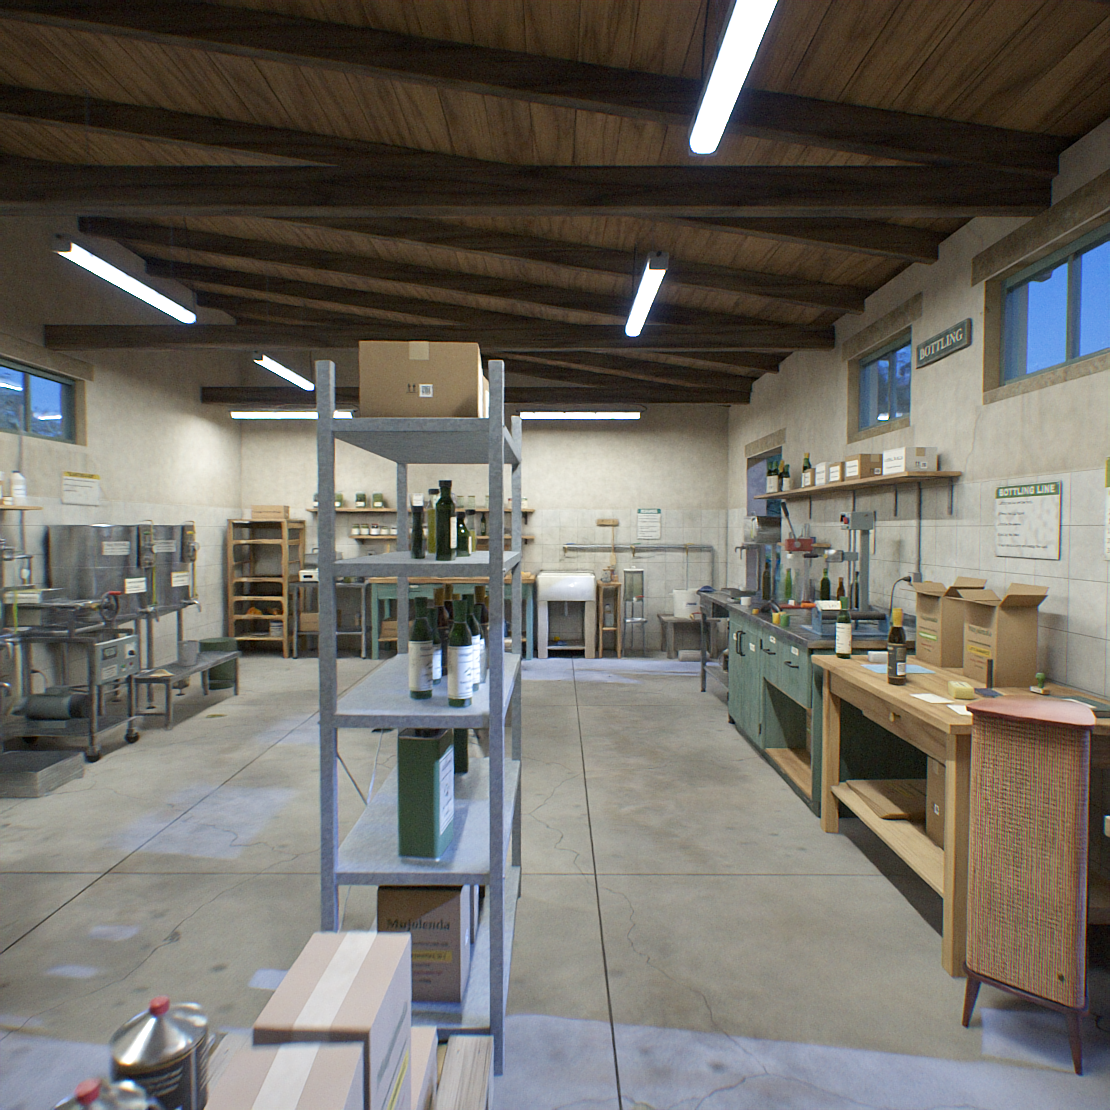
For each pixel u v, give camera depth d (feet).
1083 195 9.006
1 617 13.412
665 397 24.695
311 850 10.613
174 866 10.106
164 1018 5.024
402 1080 3.709
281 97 11.458
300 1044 3.163
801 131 9.459
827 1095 6.040
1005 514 10.532
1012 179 9.600
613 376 27.447
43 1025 6.875
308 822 11.621
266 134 12.431
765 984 7.509
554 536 27.967
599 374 27.446
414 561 6.398
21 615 14.824
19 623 14.829
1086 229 9.175
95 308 19.100
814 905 9.084
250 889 9.466
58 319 17.690
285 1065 2.936
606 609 27.358
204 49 9.647
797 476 19.808
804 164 11.042
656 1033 6.778
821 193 9.612
